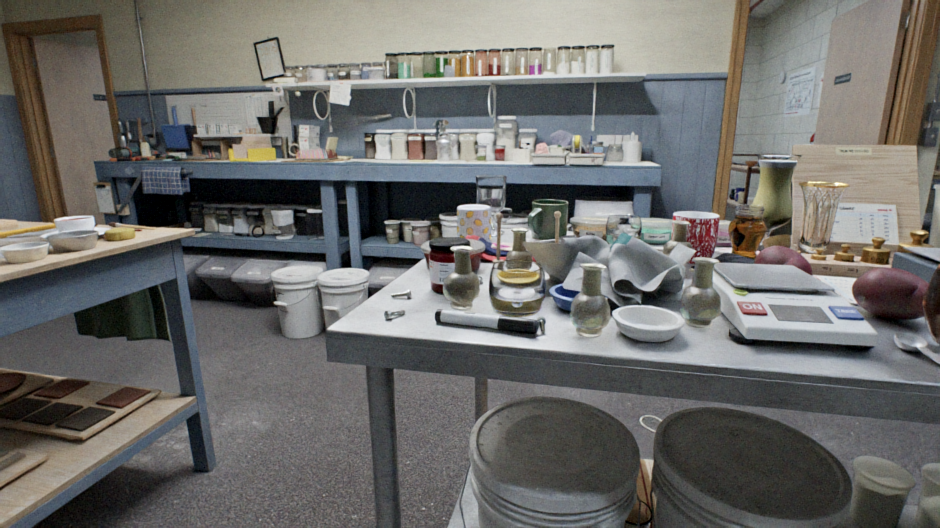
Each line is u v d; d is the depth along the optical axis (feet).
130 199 11.108
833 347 1.806
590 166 8.536
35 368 7.940
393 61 10.833
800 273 2.165
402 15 10.549
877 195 3.336
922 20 8.528
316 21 10.999
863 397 1.590
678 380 1.715
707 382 1.694
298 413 6.670
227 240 10.886
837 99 11.136
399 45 10.719
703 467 2.660
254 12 11.271
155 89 12.345
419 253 9.923
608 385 1.778
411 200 11.503
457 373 1.905
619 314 1.999
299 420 6.502
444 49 10.527
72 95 14.412
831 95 11.429
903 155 3.343
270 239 10.756
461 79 9.544
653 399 7.022
